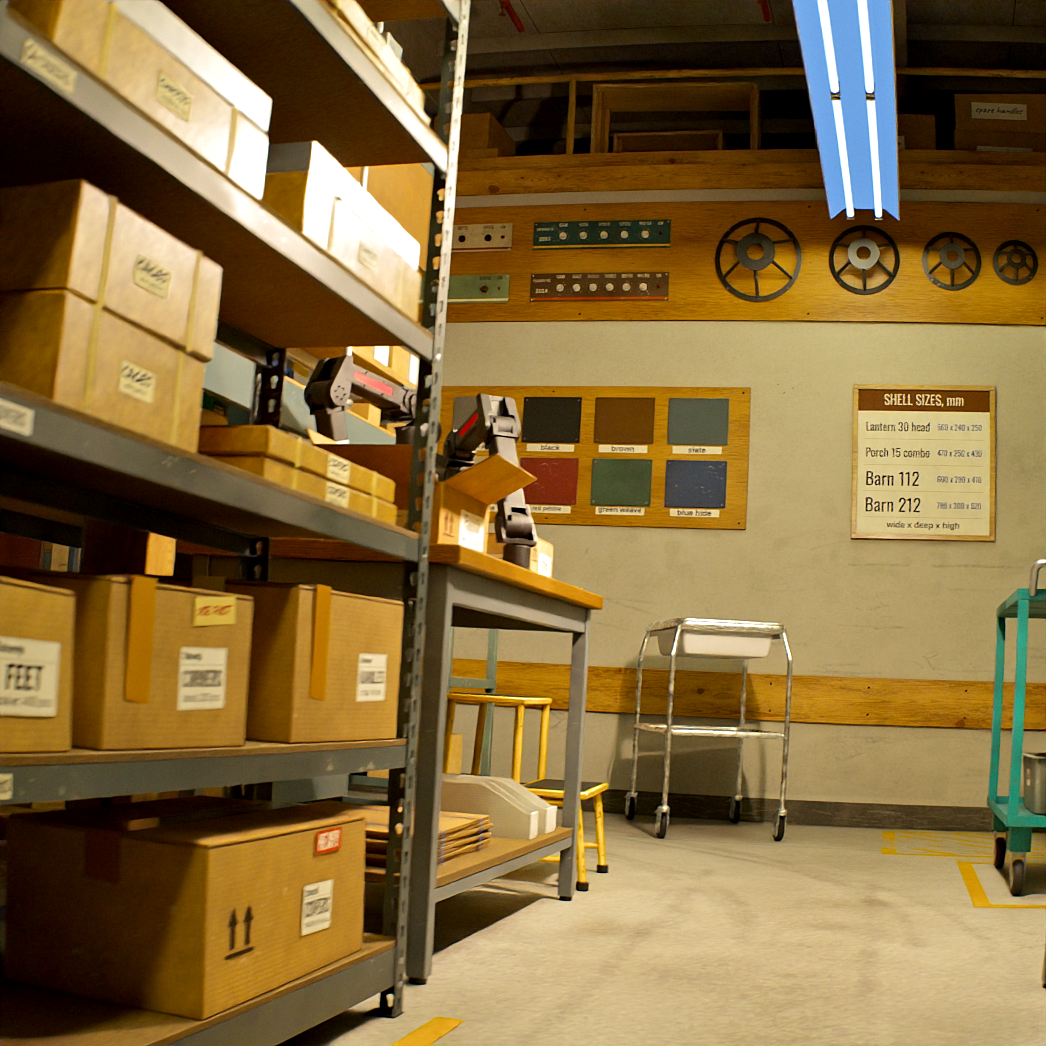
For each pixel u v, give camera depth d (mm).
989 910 3272
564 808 3330
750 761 5679
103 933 1482
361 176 3356
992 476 5550
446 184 2169
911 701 5520
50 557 9949
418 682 2104
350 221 1834
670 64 7253
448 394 6218
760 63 7141
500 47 7040
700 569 5839
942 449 5625
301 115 2039
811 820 5576
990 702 5434
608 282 6087
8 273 1246
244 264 1776
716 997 2273
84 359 1256
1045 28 6303
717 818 5678
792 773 5627
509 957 2557
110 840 1493
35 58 1101
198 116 1417
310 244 1686
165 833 1524
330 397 2973
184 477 1402
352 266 1848
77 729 1284
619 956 2621
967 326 5672
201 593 1468
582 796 3508
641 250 6071
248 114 1527
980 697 5448
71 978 1485
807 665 5670
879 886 3730
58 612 1202
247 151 1531
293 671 1709
